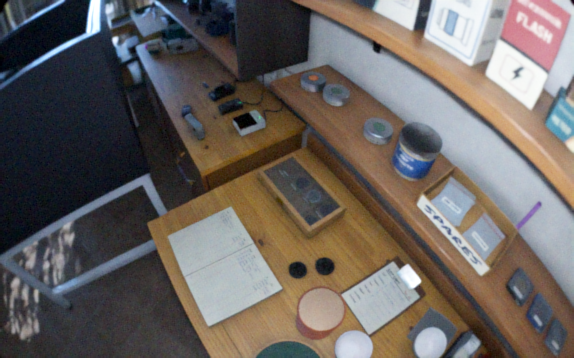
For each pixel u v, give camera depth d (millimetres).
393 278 860
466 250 477
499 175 527
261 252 916
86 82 735
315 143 1133
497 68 312
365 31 412
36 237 958
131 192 1994
